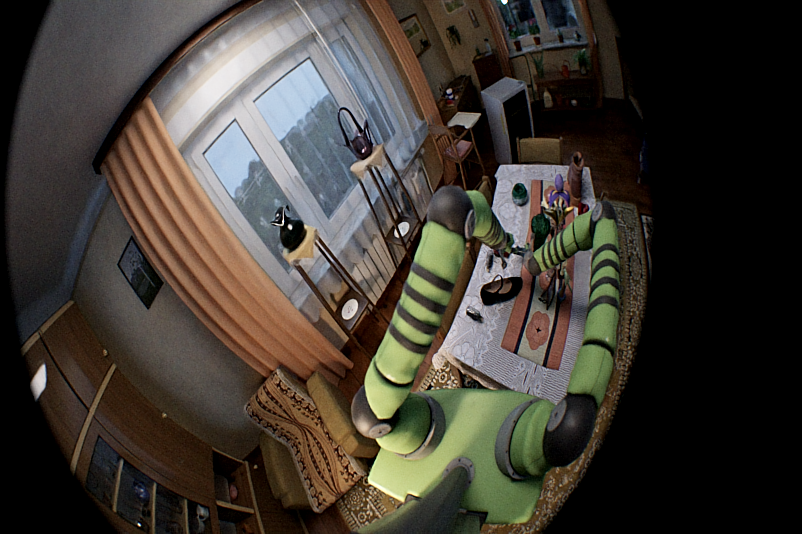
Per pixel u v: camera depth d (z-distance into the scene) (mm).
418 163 2110
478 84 2518
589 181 337
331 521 682
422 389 1177
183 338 1161
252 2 1032
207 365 1258
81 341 317
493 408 260
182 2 582
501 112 1366
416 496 229
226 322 1203
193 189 1035
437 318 295
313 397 1222
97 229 739
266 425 1135
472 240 1039
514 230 744
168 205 959
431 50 2387
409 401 376
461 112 1868
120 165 761
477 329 649
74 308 351
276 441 1133
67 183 355
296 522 687
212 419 1252
